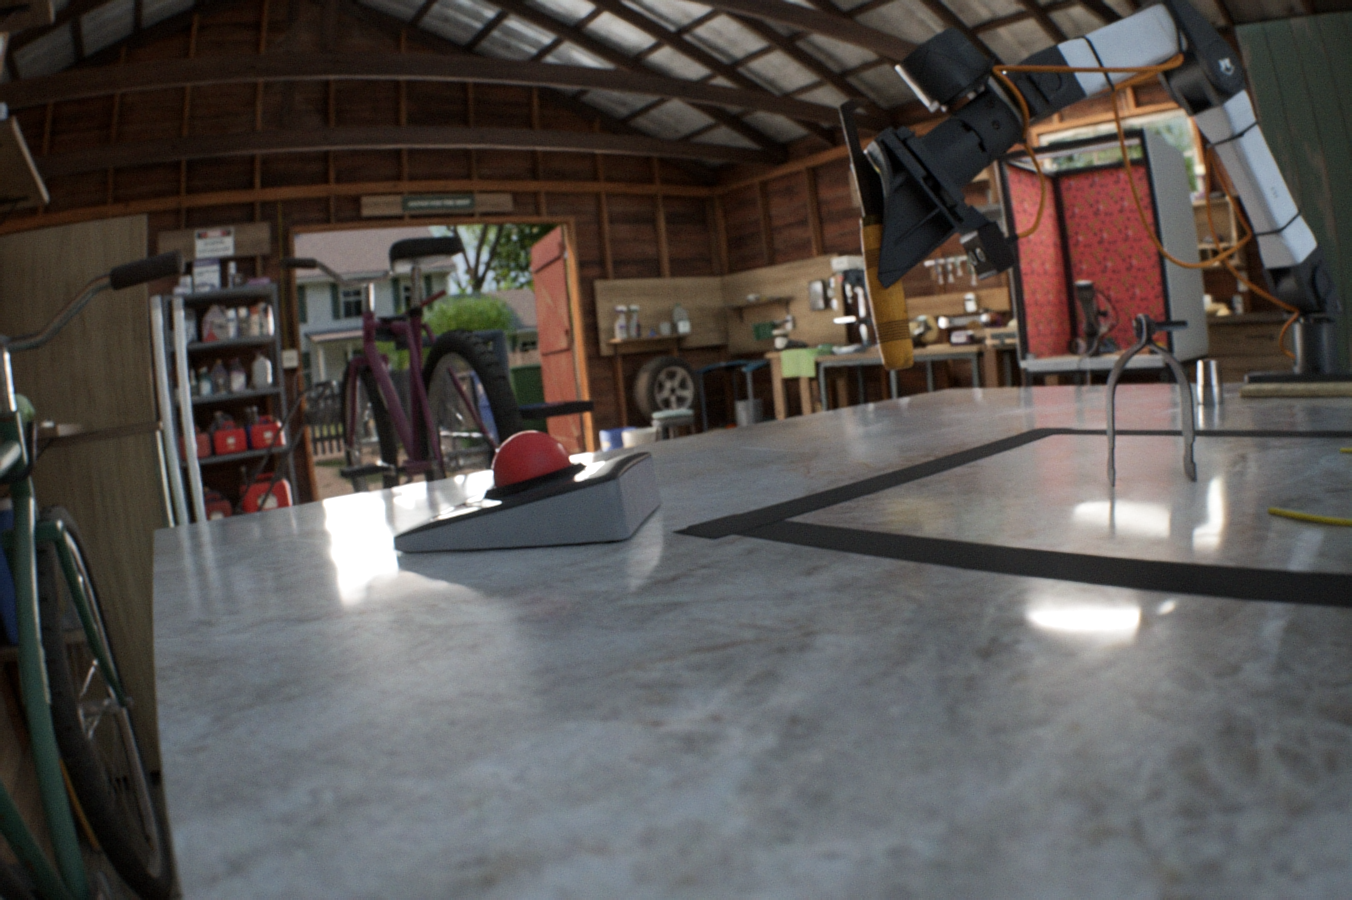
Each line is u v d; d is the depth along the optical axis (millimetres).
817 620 266
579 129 6824
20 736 1039
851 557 341
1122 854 109
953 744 166
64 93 2507
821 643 243
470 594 338
